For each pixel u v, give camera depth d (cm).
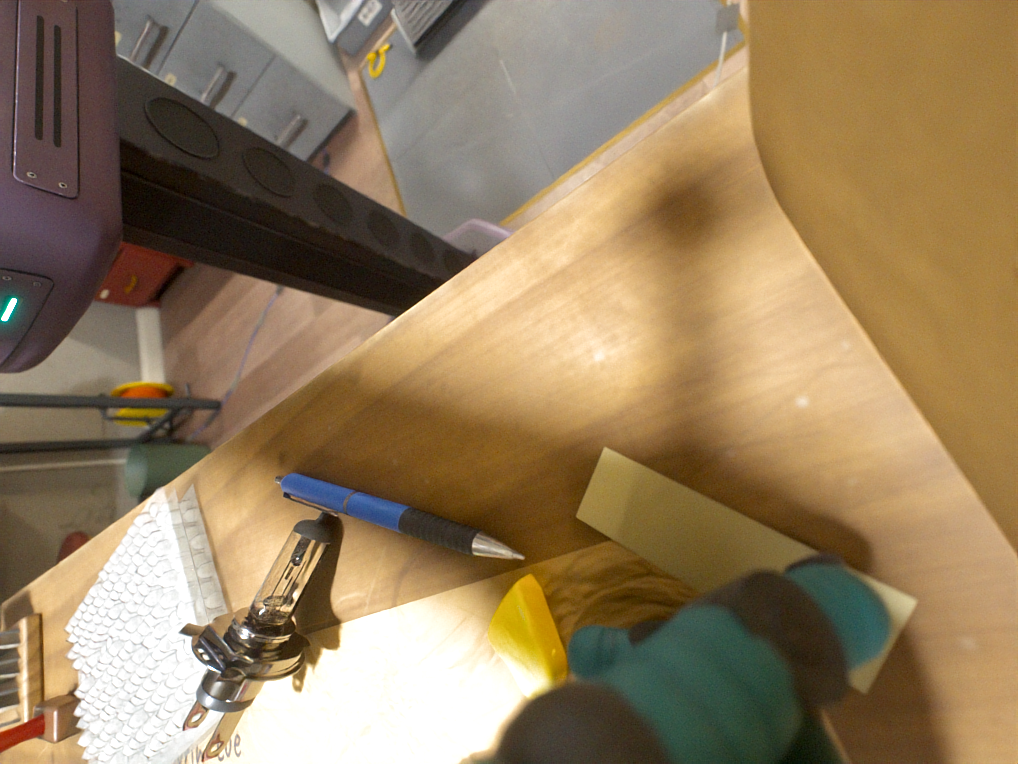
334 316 158.7
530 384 13.8
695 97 95.6
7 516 167.5
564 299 13.3
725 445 10.7
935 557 8.6
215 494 23.9
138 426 215.2
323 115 154.7
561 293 13.4
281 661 15.6
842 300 9.7
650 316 11.9
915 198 5.0
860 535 9.2
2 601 157.9
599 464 12.3
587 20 111.6
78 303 30.6
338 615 17.8
